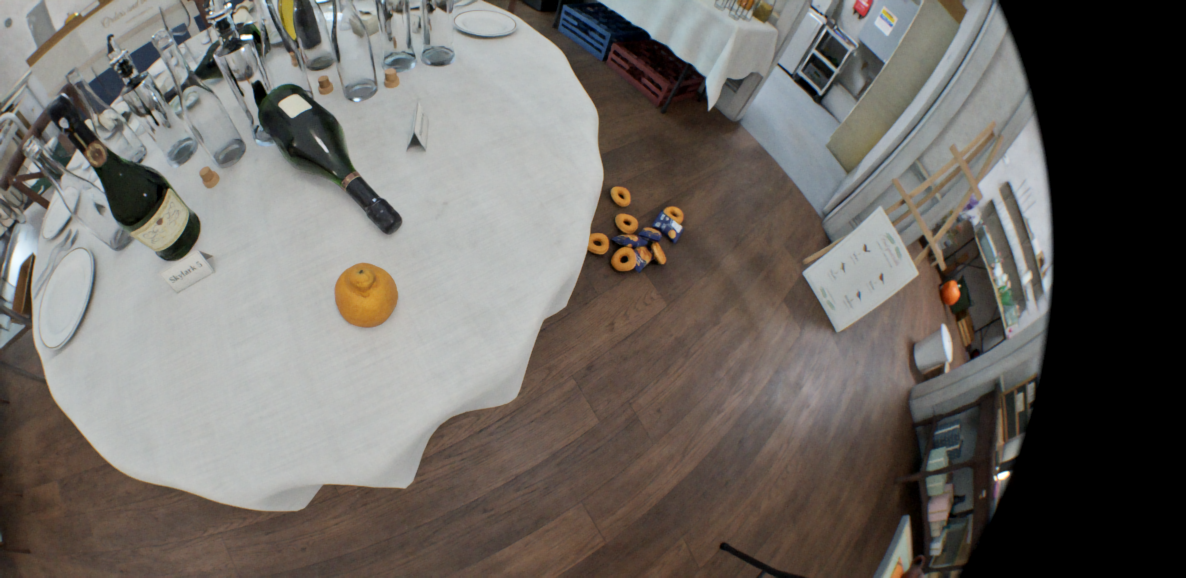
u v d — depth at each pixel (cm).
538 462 93.5
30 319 52.9
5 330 49.0
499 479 91.1
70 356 31.9
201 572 65.4
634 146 161.0
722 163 160.0
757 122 186.9
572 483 89.7
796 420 91.0
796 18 104.0
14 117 48.6
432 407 33.6
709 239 134.2
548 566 76.3
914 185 70.2
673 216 134.8
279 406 32.8
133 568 57.4
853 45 173.2
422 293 39.8
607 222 137.0
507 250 42.7
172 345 35.1
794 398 95.9
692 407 99.3
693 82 175.2
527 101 57.5
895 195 84.8
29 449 66.4
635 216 139.0
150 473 26.6
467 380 35.0
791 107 210.3
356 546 79.1
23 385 82.3
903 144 72.2
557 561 77.0
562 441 96.5
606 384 105.2
